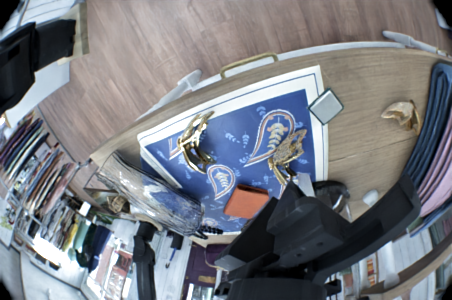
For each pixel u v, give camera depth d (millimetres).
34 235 1353
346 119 161
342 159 206
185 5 574
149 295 293
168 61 819
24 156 663
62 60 112
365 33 482
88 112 1125
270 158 204
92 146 1468
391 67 96
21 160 617
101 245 2502
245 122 188
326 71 129
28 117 706
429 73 62
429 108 90
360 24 457
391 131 152
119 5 515
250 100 168
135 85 939
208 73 862
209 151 228
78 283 2090
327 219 53
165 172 276
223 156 232
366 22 428
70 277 1957
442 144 68
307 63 129
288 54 576
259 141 205
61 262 1828
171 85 933
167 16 617
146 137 223
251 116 181
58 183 1193
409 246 807
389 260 137
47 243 1779
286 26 610
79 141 1444
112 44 710
